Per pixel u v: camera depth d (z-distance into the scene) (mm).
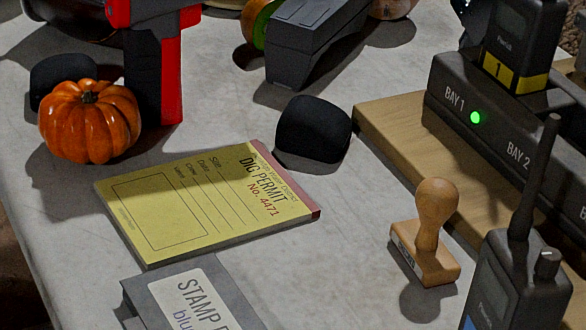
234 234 694
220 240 687
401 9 983
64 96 739
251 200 728
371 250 704
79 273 655
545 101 767
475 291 571
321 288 666
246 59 914
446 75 803
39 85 794
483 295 560
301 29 842
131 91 765
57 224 694
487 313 557
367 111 826
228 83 876
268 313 641
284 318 639
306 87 883
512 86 776
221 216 709
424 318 652
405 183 776
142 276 635
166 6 735
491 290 548
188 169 752
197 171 751
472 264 702
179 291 627
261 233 705
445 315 656
